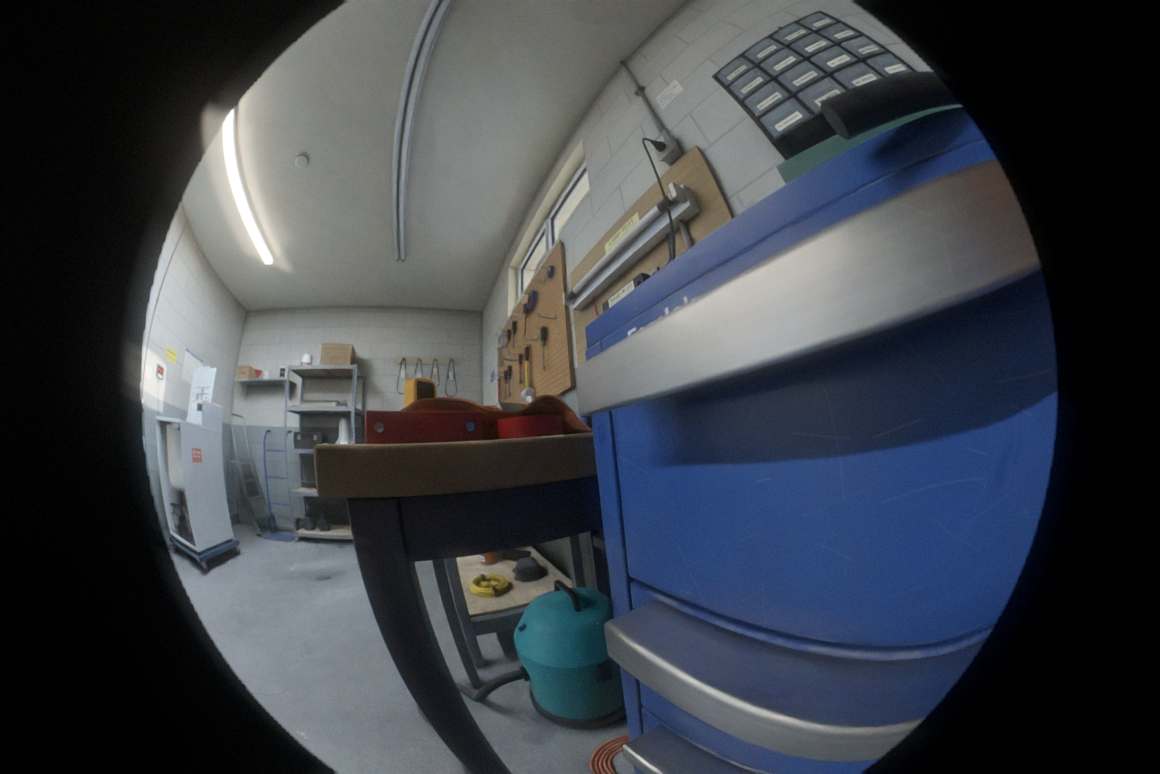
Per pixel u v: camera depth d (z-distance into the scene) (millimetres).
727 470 102
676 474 125
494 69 793
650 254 778
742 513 94
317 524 1756
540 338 1428
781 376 84
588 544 1010
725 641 82
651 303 139
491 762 99
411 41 407
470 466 180
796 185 69
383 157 1100
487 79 847
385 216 1609
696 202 609
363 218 1523
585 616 595
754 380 93
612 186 977
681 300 122
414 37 390
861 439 60
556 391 1339
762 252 86
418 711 392
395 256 2010
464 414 237
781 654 62
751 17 252
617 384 106
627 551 154
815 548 67
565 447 220
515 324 1943
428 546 163
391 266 2226
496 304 2769
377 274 2264
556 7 464
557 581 708
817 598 62
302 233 1295
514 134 1281
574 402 1233
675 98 638
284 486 1787
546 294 1470
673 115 662
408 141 1045
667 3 429
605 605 653
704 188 590
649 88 735
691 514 116
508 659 813
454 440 227
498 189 1718
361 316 2691
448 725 106
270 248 1169
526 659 518
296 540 1491
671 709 106
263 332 1827
